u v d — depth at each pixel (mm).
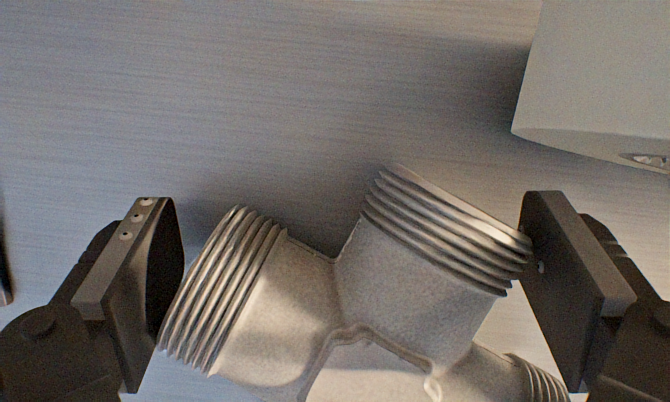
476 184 133
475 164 133
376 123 133
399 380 103
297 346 104
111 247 102
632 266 99
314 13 130
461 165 133
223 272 105
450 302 102
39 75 135
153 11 132
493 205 134
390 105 132
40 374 75
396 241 103
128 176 137
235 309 103
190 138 135
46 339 81
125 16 132
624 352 75
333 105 133
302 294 107
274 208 136
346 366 103
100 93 135
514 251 103
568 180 132
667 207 132
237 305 103
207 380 142
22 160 138
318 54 131
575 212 107
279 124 134
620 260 100
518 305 136
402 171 107
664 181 131
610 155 101
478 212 99
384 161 134
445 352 106
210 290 103
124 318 95
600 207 132
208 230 138
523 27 129
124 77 134
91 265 104
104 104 135
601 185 132
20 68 135
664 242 133
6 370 76
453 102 131
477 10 129
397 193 105
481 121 131
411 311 102
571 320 95
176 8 132
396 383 103
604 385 64
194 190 137
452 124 132
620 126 56
